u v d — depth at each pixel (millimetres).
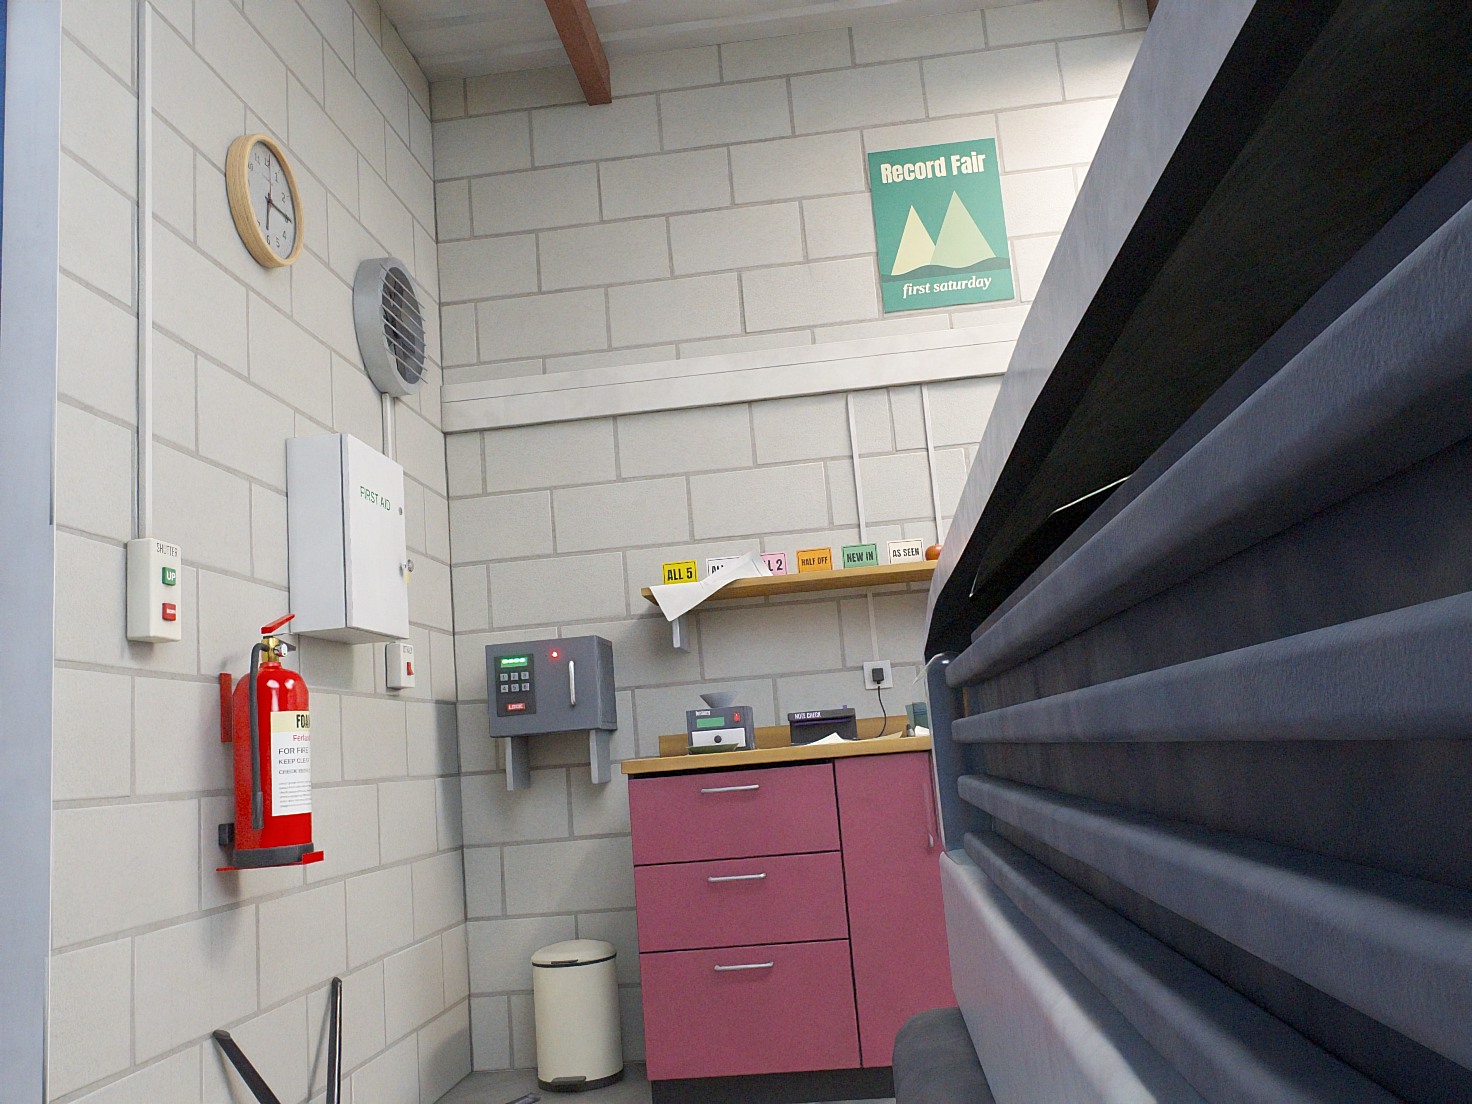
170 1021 2221
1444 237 126
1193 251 478
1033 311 381
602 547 4014
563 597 4001
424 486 3884
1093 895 490
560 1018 3502
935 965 3131
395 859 3346
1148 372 768
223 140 2756
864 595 3905
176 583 2284
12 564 2025
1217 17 192
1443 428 156
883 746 3217
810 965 3162
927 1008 3117
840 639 3890
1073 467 982
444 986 3625
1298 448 172
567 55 4256
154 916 2205
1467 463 169
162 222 2465
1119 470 1060
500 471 4091
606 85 4181
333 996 2846
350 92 3569
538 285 4185
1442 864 188
